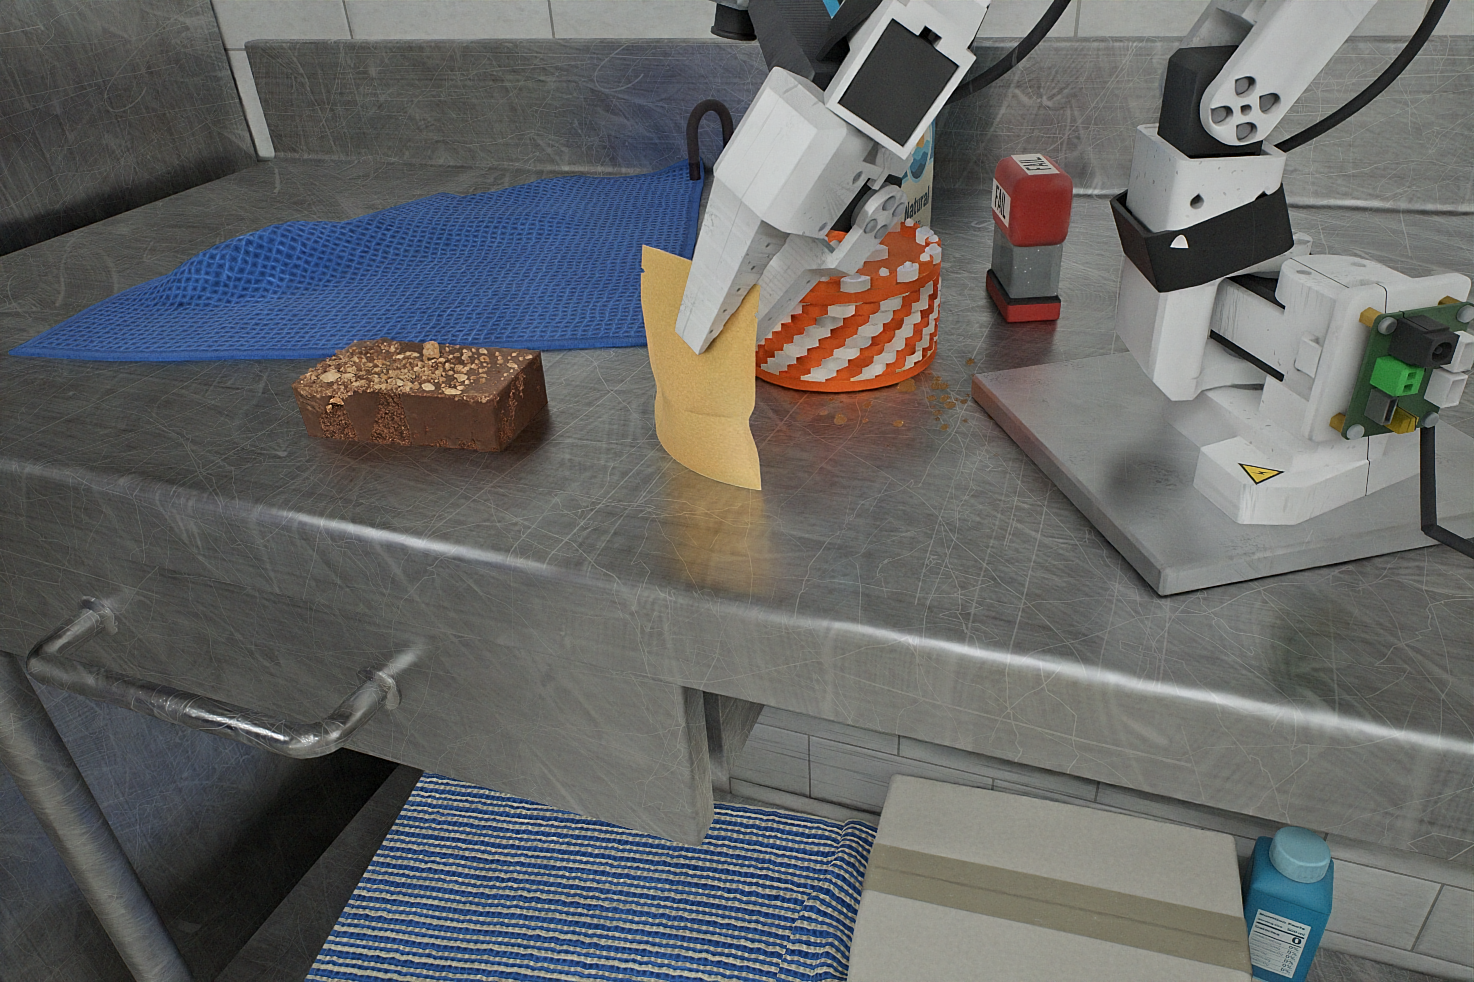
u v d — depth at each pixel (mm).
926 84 310
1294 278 335
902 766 1097
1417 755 282
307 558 419
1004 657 318
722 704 451
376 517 404
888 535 374
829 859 1071
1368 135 633
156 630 523
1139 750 315
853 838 1073
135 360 554
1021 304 525
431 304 595
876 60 307
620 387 492
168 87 883
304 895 1078
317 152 931
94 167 831
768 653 351
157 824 985
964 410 453
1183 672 304
